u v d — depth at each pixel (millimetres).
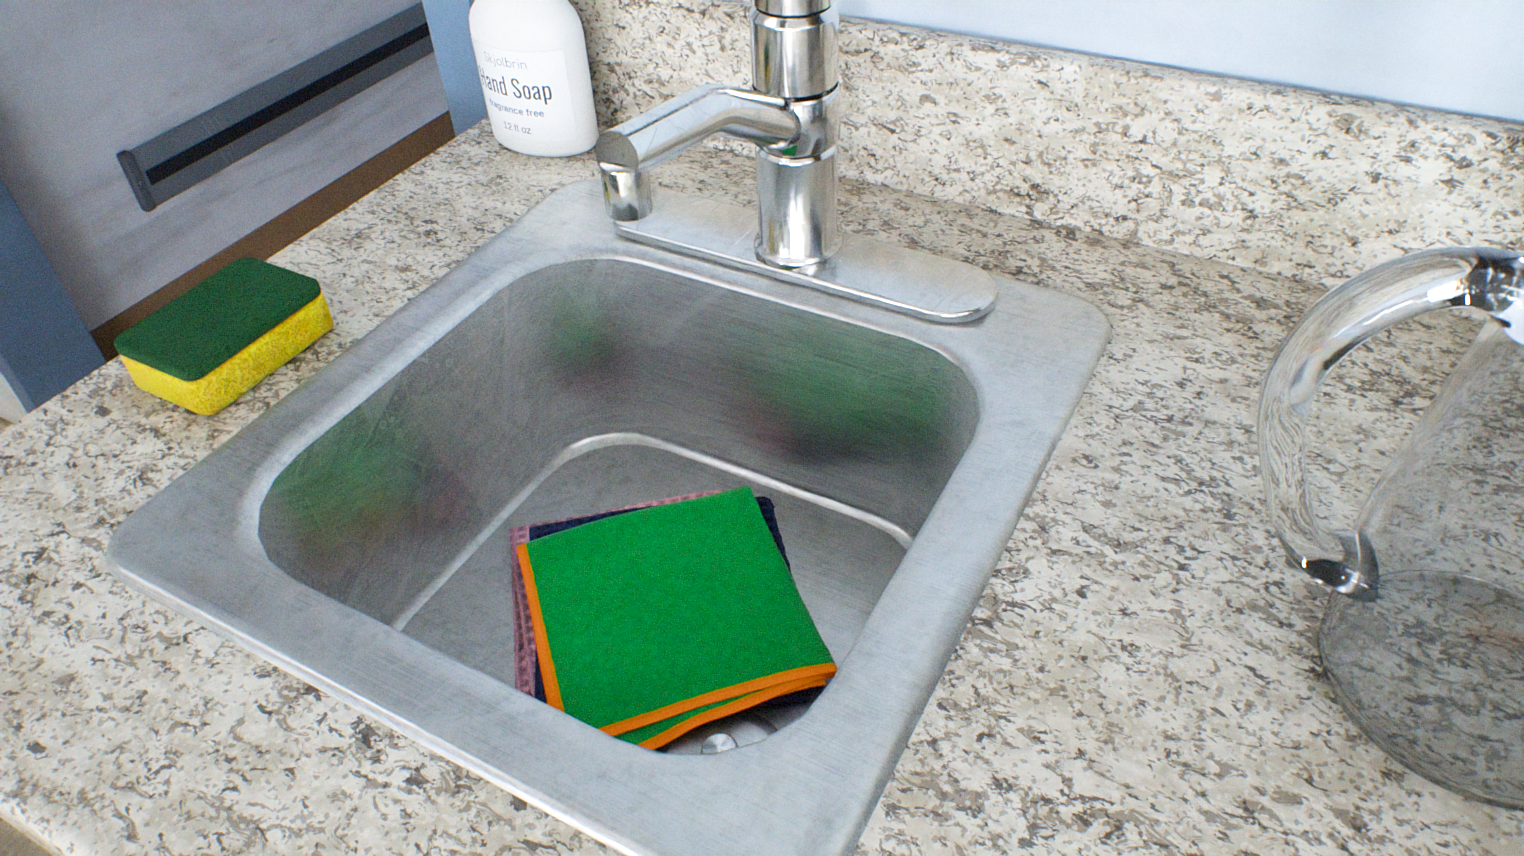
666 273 665
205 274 2243
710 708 569
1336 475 505
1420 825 377
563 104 748
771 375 668
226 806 404
